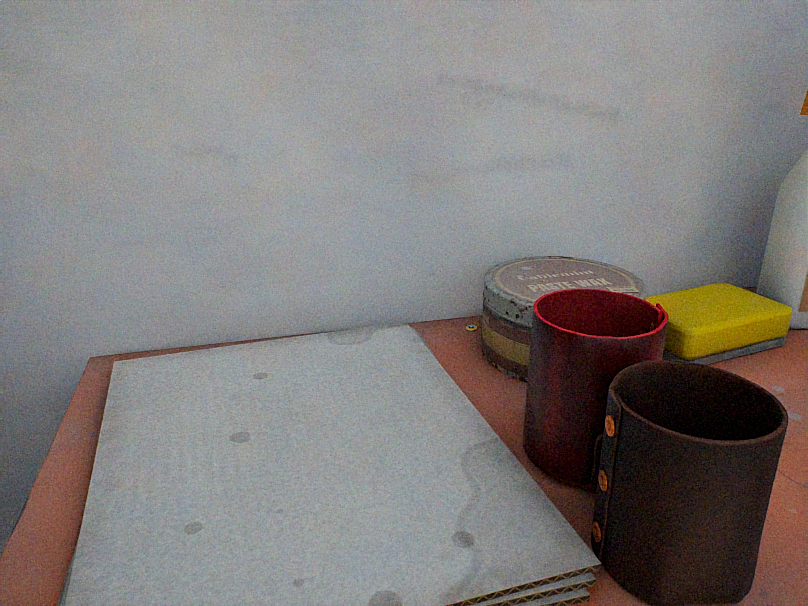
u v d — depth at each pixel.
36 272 0.506
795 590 0.309
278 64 0.495
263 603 0.287
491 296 0.500
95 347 0.538
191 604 0.287
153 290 0.533
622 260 0.634
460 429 0.411
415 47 0.515
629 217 0.619
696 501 0.274
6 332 0.517
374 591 0.292
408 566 0.306
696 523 0.278
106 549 0.318
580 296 0.398
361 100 0.519
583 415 0.351
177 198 0.512
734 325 0.513
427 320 0.605
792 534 0.343
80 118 0.476
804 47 0.599
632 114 0.581
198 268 0.536
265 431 0.410
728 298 0.557
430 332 0.575
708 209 0.637
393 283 0.583
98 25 0.458
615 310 0.395
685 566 0.286
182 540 0.323
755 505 0.278
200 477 0.368
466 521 0.334
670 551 0.286
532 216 0.593
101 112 0.478
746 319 0.518
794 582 0.314
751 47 0.586
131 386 0.465
